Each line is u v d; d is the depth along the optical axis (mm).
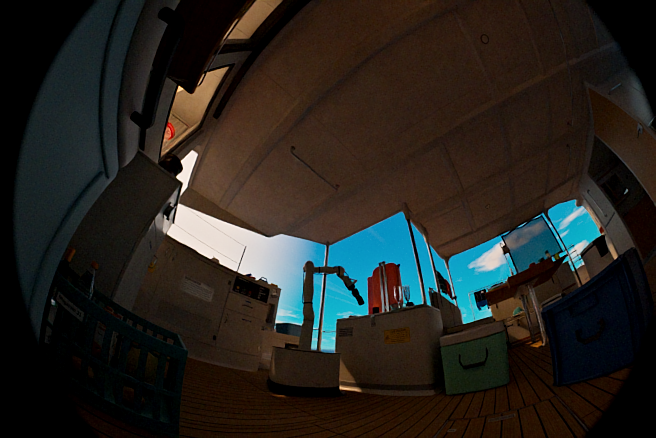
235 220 2716
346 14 875
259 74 1244
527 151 1533
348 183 2184
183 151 1300
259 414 408
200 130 1475
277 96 1418
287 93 1401
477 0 545
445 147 1710
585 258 760
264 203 2494
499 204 2266
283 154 1901
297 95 1419
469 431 215
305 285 1443
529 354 772
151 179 631
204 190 2314
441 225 2704
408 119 1544
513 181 1884
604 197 960
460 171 1925
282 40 1031
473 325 1167
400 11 813
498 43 789
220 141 1741
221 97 1273
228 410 359
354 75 1277
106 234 380
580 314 208
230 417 313
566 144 1249
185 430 143
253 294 1716
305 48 1099
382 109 1496
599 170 1230
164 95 531
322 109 1524
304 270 1586
